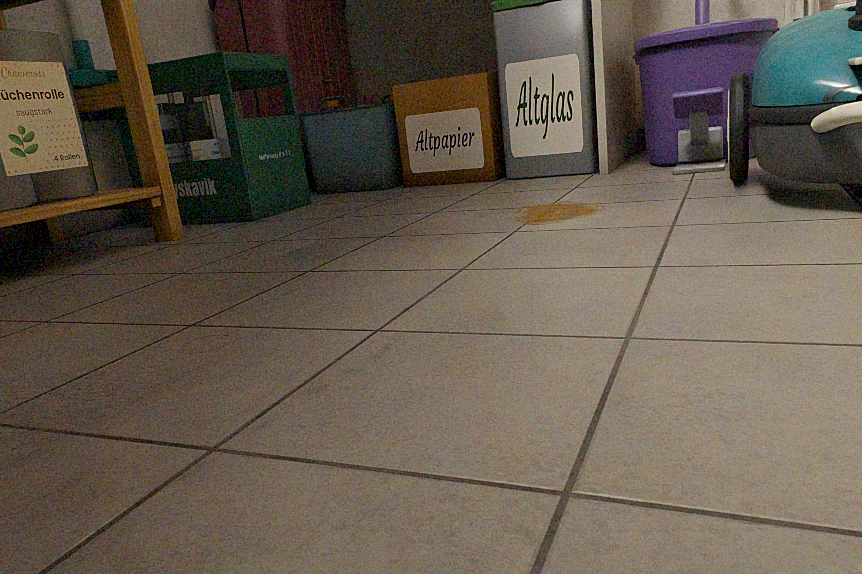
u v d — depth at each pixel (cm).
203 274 88.7
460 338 52.1
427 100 155.9
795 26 88.3
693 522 27.3
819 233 71.1
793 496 28.3
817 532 26.0
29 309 80.4
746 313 50.2
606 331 49.9
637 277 62.9
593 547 26.5
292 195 147.0
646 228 83.9
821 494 28.2
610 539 26.9
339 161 166.8
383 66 208.6
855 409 34.7
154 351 58.3
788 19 151.7
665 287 58.8
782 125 80.8
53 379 54.3
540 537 27.5
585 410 37.9
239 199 135.2
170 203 120.6
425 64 203.0
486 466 33.3
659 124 139.5
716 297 54.6
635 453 32.9
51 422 45.6
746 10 166.9
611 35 145.2
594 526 27.8
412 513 30.2
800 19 94.3
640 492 29.7
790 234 72.1
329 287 73.4
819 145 77.4
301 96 177.4
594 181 133.3
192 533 30.8
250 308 68.7
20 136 101.6
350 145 164.2
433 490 31.8
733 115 101.6
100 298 81.7
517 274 69.3
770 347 43.6
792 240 69.5
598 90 138.0
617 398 38.9
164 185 119.4
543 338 50.0
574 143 145.1
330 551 28.2
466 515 29.5
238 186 134.4
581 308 55.9
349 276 77.5
